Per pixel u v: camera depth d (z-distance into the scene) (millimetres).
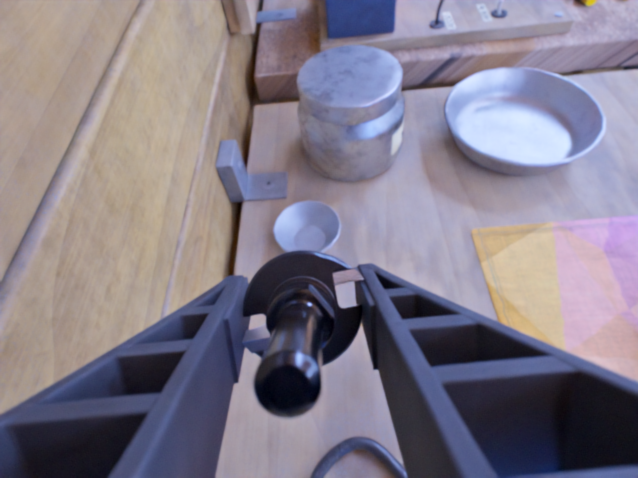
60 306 139
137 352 63
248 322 96
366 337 86
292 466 231
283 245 302
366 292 83
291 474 228
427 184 340
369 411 243
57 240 140
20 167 127
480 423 51
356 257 306
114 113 180
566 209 311
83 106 160
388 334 64
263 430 243
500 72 363
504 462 53
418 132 377
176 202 240
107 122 175
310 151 339
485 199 325
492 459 52
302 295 75
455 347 65
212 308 79
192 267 256
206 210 289
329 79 308
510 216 313
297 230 323
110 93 179
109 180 173
